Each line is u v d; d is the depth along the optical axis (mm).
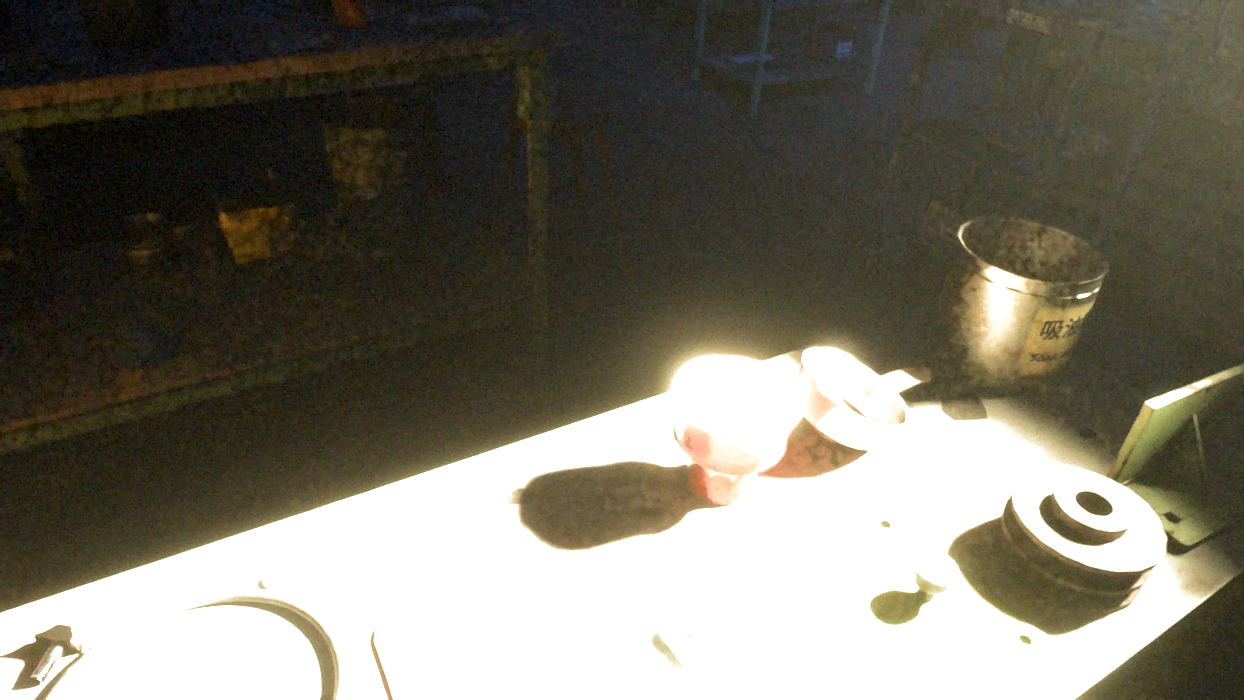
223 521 1526
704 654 477
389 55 1366
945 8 2014
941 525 577
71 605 487
